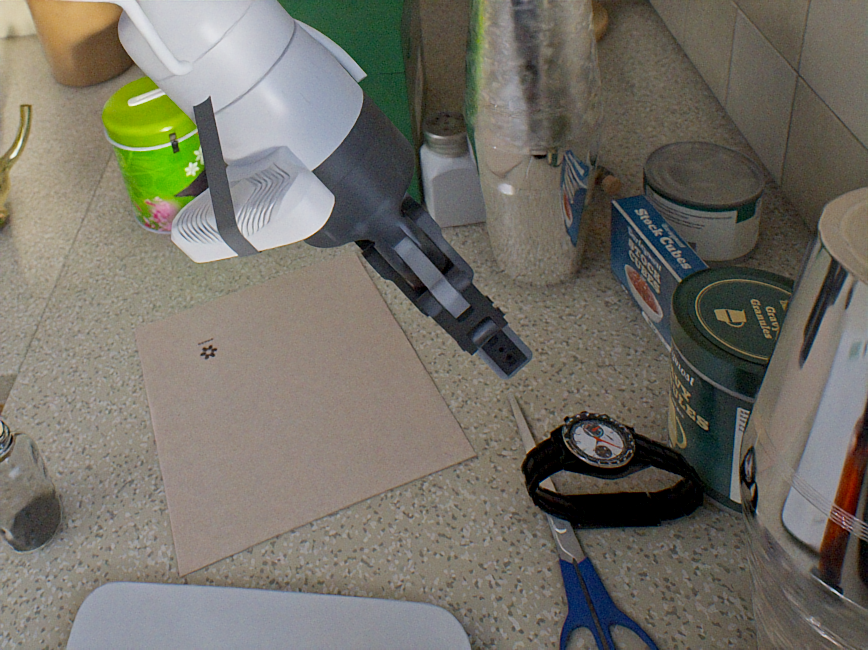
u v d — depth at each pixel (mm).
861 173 574
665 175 651
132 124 736
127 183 783
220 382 629
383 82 689
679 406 496
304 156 374
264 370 630
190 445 590
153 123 731
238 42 358
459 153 688
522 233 626
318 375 618
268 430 587
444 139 681
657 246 575
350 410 588
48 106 1048
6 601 532
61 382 664
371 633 460
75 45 1039
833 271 299
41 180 909
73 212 848
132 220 817
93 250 791
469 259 690
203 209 379
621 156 765
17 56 1191
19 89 1103
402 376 604
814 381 317
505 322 404
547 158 575
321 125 373
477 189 704
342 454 562
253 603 483
